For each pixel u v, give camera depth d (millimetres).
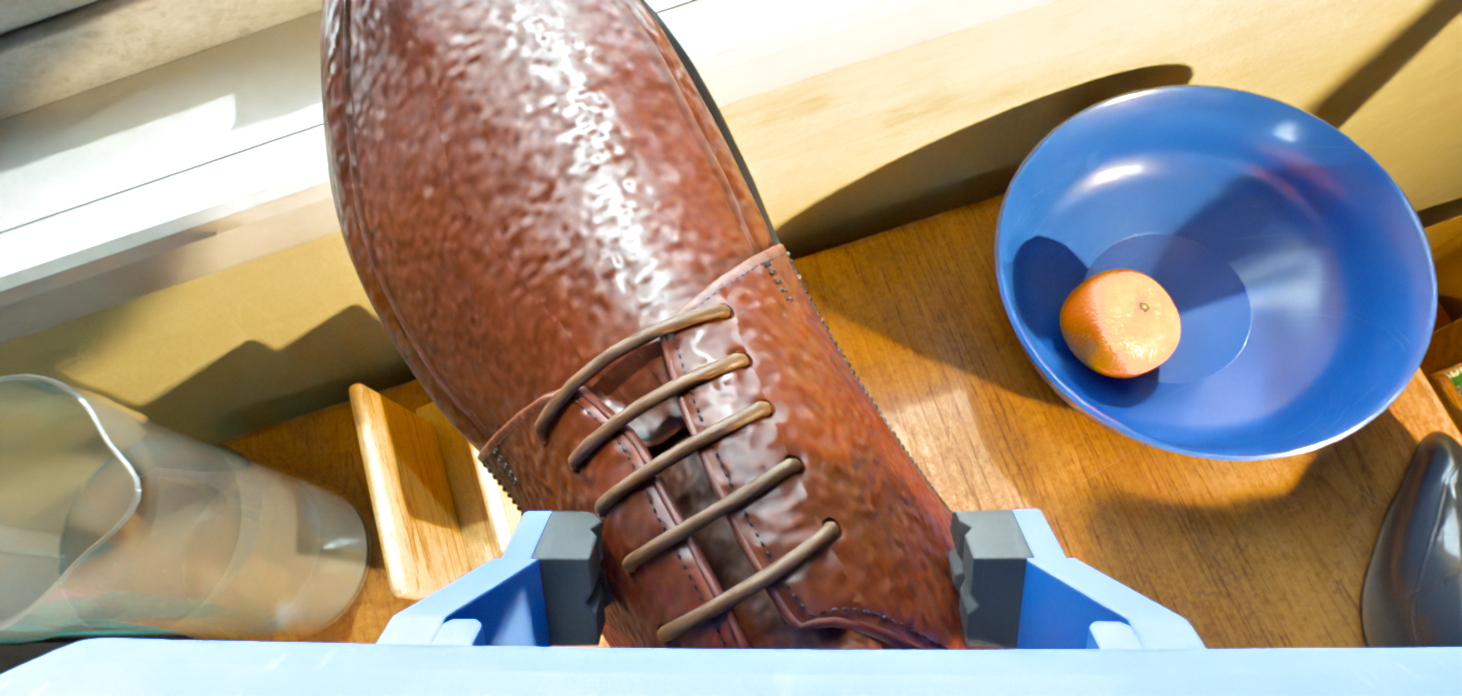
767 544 130
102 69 390
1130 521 487
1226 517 480
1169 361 508
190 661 106
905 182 564
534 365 165
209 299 469
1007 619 139
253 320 501
